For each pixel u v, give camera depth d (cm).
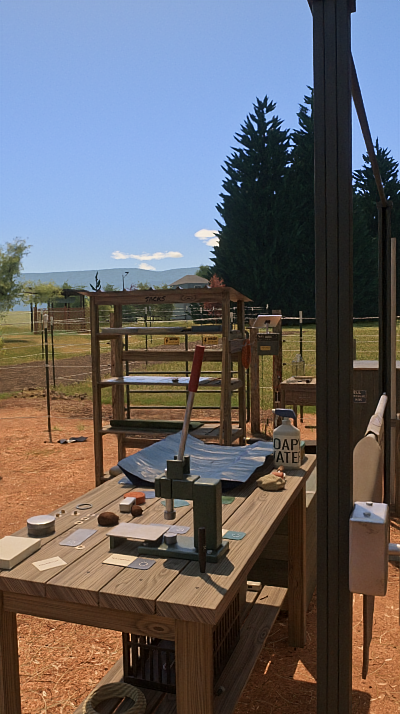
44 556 158.7
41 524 173.8
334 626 126.7
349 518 124.1
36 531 173.9
